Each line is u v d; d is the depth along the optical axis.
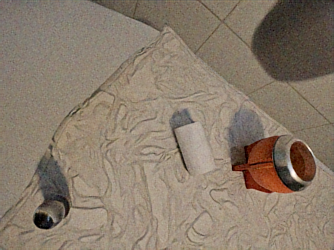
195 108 0.340
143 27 0.335
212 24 0.435
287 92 0.490
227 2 0.381
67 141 0.248
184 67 0.349
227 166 0.340
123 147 0.275
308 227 0.387
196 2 0.411
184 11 0.442
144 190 0.274
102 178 0.255
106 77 0.288
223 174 0.333
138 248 0.254
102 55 0.293
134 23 0.329
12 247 0.205
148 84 0.313
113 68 0.296
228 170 0.339
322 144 0.584
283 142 0.268
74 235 0.229
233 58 0.485
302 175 0.293
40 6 0.272
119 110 0.284
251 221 0.335
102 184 0.253
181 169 0.304
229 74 0.535
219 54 0.495
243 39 0.429
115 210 0.253
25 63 0.249
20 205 0.215
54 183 0.232
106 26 0.307
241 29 0.413
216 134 0.345
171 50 0.346
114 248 0.242
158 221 0.272
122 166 0.269
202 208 0.303
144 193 0.273
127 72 0.302
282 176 0.255
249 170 0.309
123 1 0.501
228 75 0.540
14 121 0.230
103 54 0.294
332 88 0.423
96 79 0.282
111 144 0.269
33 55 0.255
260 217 0.345
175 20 0.474
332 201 0.434
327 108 0.471
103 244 0.238
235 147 0.356
